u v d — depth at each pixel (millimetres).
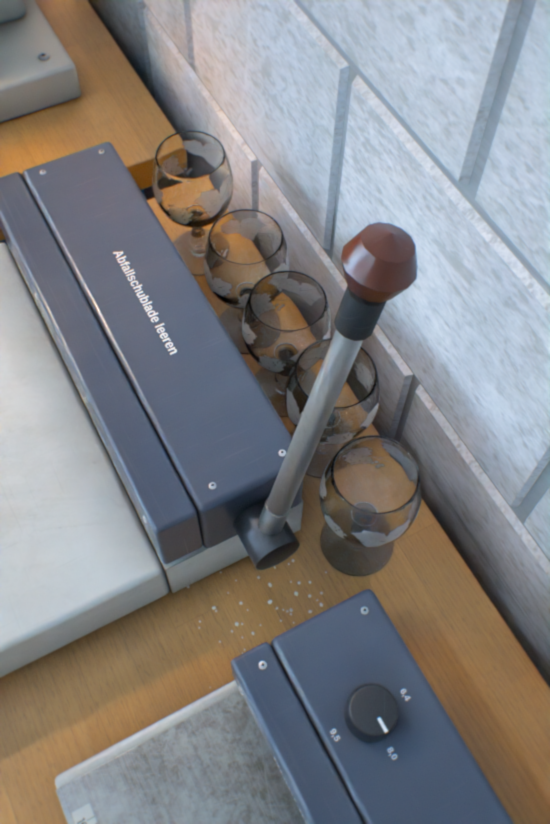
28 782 659
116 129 1032
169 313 706
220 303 899
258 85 815
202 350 688
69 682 698
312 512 778
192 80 991
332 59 659
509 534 720
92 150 803
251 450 642
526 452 636
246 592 739
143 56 1135
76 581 670
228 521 658
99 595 665
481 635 722
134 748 623
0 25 1052
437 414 761
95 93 1065
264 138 858
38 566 676
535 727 685
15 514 698
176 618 726
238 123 909
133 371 676
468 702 694
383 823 540
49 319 706
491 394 648
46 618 655
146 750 622
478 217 574
